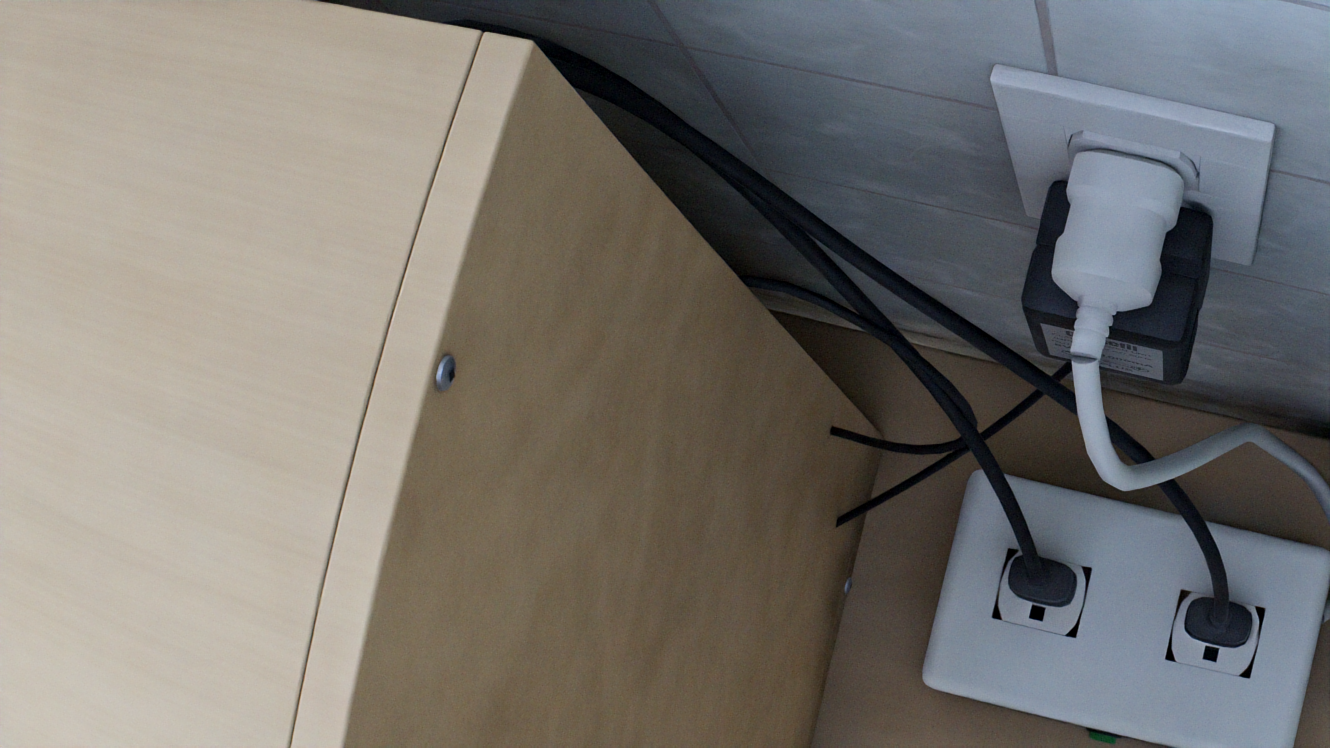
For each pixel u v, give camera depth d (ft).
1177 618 2.279
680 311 1.471
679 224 1.420
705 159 1.509
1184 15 1.225
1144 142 1.461
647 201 1.331
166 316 1.011
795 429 1.960
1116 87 1.397
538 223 1.127
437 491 1.045
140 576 0.973
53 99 1.047
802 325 2.526
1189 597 2.285
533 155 1.093
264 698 0.958
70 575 0.972
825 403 2.079
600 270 1.262
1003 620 2.279
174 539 0.979
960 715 2.406
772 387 1.825
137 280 1.017
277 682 0.960
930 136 1.632
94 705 0.954
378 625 0.985
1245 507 2.470
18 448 0.991
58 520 0.980
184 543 0.979
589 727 1.428
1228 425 2.495
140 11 1.061
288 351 1.006
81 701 0.954
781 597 2.052
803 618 2.192
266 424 0.996
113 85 1.048
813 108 1.627
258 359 1.005
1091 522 2.307
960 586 2.288
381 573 0.980
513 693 1.236
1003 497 1.949
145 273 1.018
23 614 0.966
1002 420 2.090
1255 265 1.803
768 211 1.614
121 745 0.948
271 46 1.052
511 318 1.114
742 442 1.752
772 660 2.066
